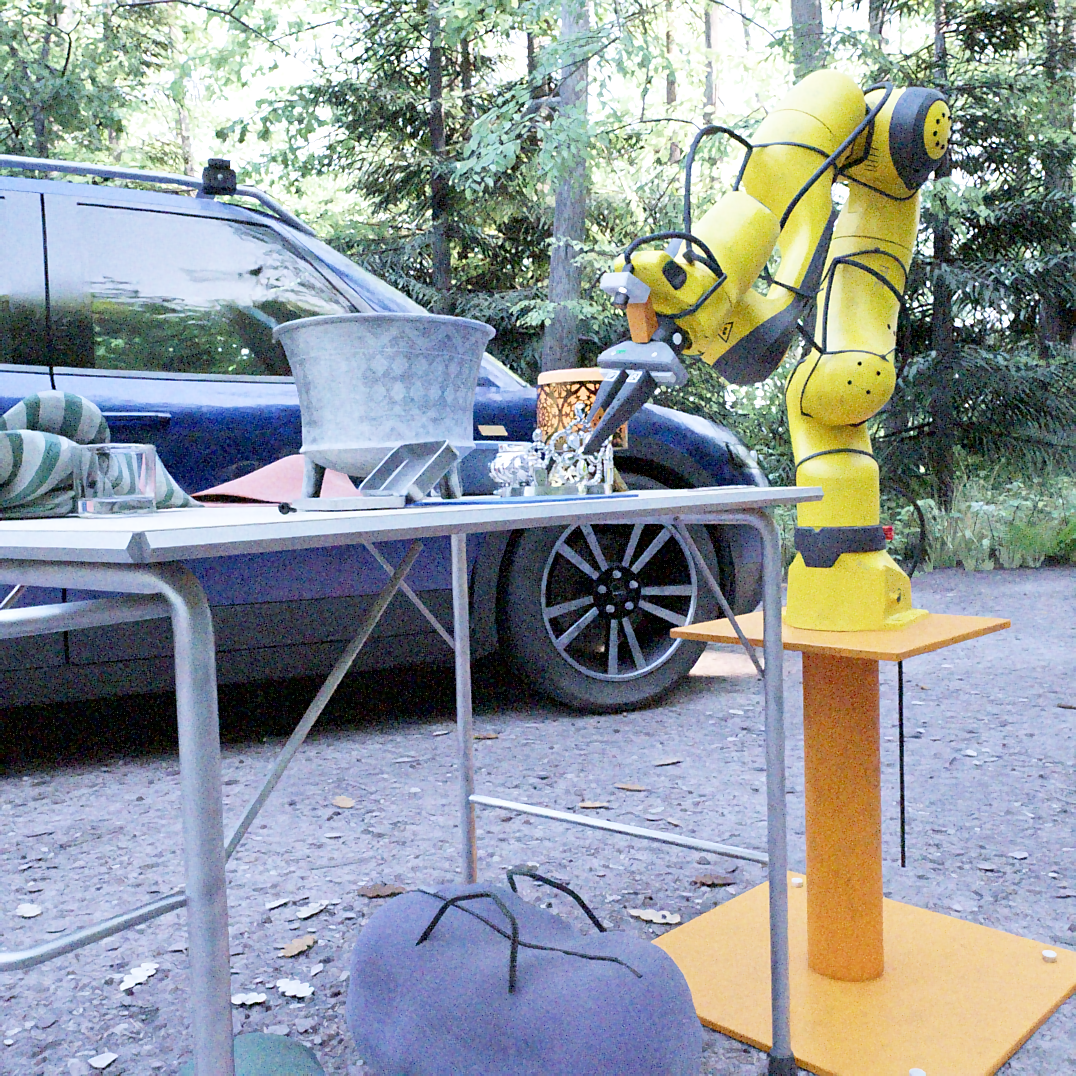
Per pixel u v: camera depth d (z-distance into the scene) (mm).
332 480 1201
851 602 1405
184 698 578
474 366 969
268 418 2712
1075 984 1423
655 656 3223
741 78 20225
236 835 622
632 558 3273
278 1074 1000
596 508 827
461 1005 1115
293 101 10872
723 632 1426
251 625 2705
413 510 713
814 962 1478
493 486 1377
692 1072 1104
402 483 822
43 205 2722
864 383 1323
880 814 1457
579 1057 1027
